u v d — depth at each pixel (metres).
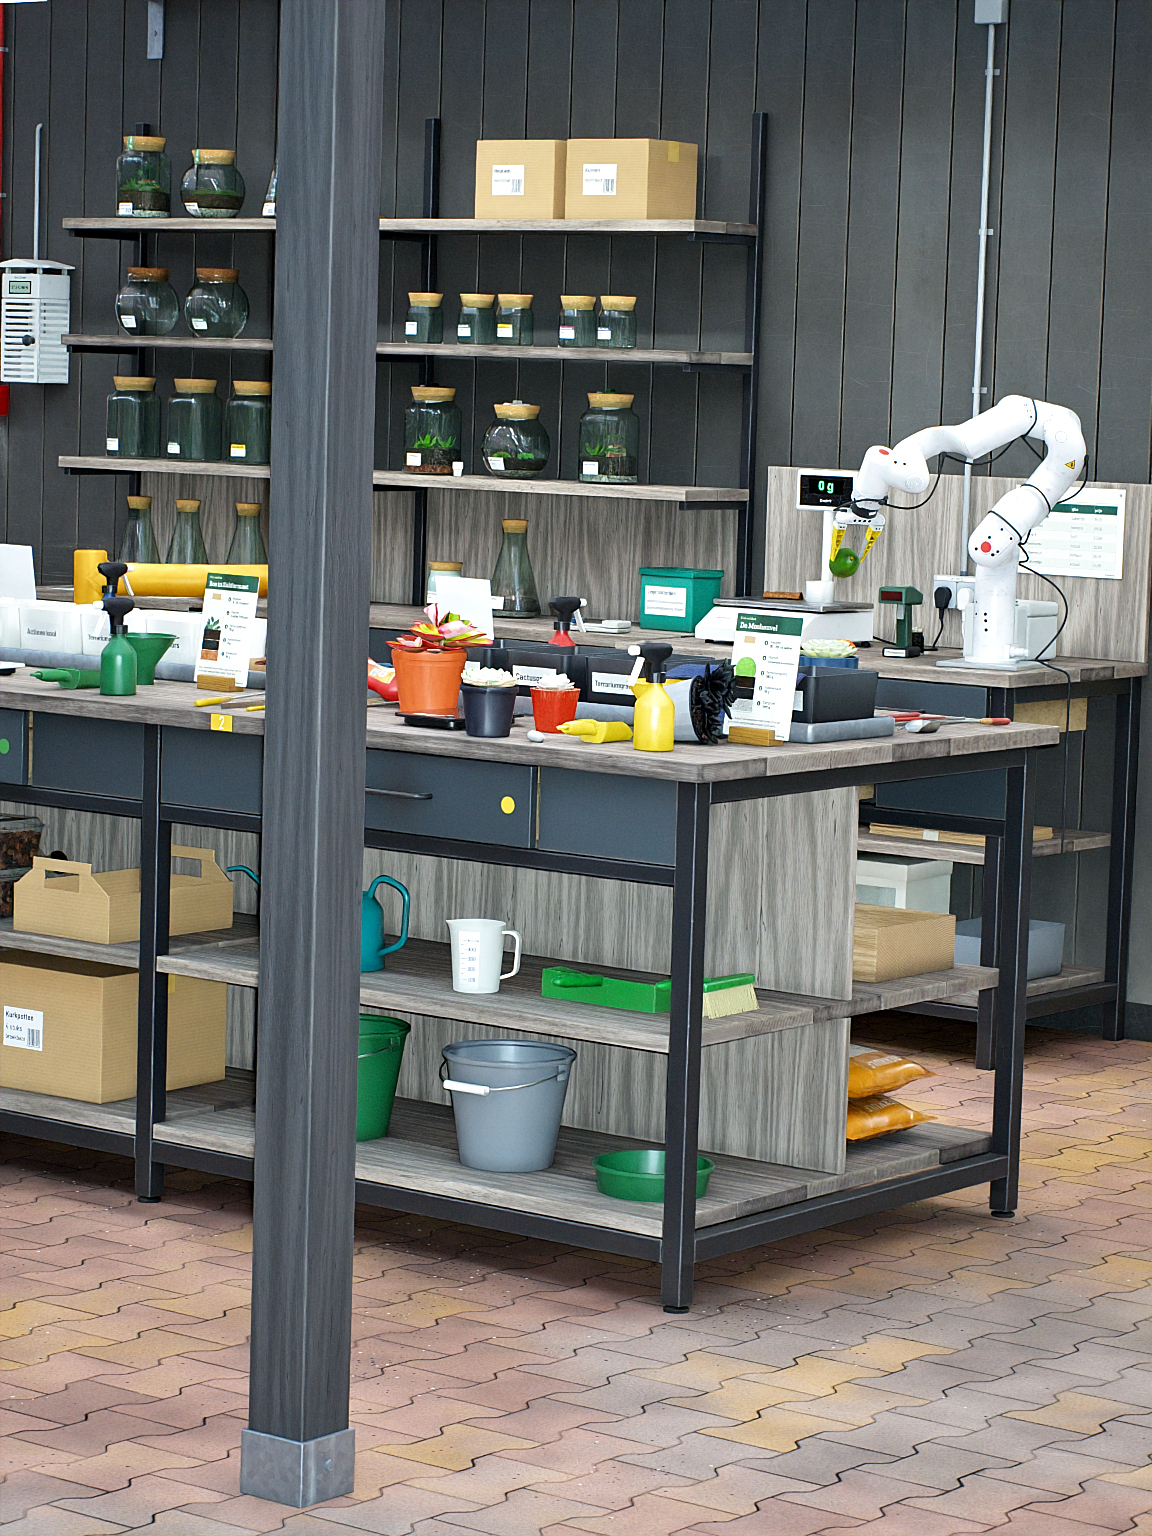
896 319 9.643
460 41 10.416
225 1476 5.477
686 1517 5.350
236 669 7.448
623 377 10.158
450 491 10.504
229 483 10.984
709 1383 6.062
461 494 10.482
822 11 9.720
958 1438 5.792
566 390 10.274
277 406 5.245
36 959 7.543
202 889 7.487
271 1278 5.348
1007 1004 7.290
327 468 5.203
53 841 8.057
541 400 10.326
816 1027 6.936
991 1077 8.799
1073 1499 5.494
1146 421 9.241
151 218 10.703
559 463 10.306
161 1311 6.410
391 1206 6.861
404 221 10.163
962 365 9.538
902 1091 8.592
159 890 7.165
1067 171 9.328
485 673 6.687
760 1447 5.710
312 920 5.263
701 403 10.014
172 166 11.070
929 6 9.532
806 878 6.930
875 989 7.043
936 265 9.564
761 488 9.918
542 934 7.297
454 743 6.673
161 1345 6.190
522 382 10.360
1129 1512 5.439
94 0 11.213
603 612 10.219
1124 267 9.251
